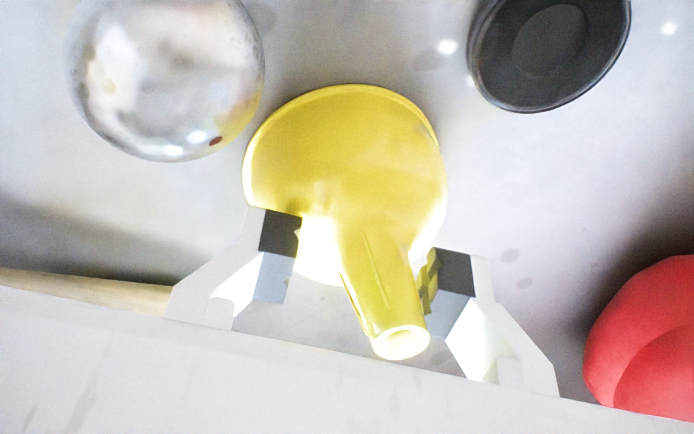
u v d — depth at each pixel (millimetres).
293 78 186
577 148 224
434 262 177
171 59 133
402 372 136
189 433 116
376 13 179
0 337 120
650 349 237
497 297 269
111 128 141
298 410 124
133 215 207
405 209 180
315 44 181
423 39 186
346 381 131
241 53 142
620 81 209
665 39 202
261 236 166
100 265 217
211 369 126
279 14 174
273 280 169
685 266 237
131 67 133
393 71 191
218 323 143
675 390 228
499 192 231
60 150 187
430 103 201
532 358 157
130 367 122
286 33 177
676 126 226
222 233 219
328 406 126
